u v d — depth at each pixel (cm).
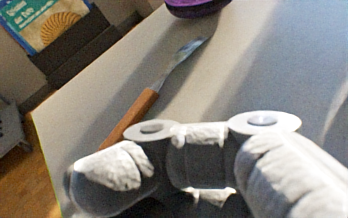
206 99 30.6
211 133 7.4
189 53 35.1
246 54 32.1
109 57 45.8
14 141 170.5
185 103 31.7
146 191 7.3
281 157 5.6
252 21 35.1
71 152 35.4
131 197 6.9
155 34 43.7
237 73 30.9
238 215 8.1
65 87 46.2
